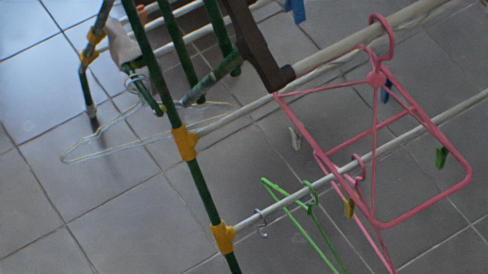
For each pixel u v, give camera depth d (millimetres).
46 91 2825
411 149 2713
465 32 2903
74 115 2784
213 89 2819
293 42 2895
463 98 2792
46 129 2762
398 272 2536
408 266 2544
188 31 2921
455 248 2566
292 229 2600
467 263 2545
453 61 2855
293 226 2605
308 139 1474
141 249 2579
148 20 2943
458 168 2682
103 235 2600
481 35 2897
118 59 2041
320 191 2654
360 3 2962
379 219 2611
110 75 2848
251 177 2678
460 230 2592
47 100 2810
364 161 2206
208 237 2594
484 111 2769
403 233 2590
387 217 2613
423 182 2663
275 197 2438
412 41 2891
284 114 2775
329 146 2722
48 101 2808
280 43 2894
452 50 2873
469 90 2804
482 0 1423
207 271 2546
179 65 2862
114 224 2616
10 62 2876
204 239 2590
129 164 2704
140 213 2630
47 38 2917
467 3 2956
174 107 1949
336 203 2636
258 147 2724
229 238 2118
